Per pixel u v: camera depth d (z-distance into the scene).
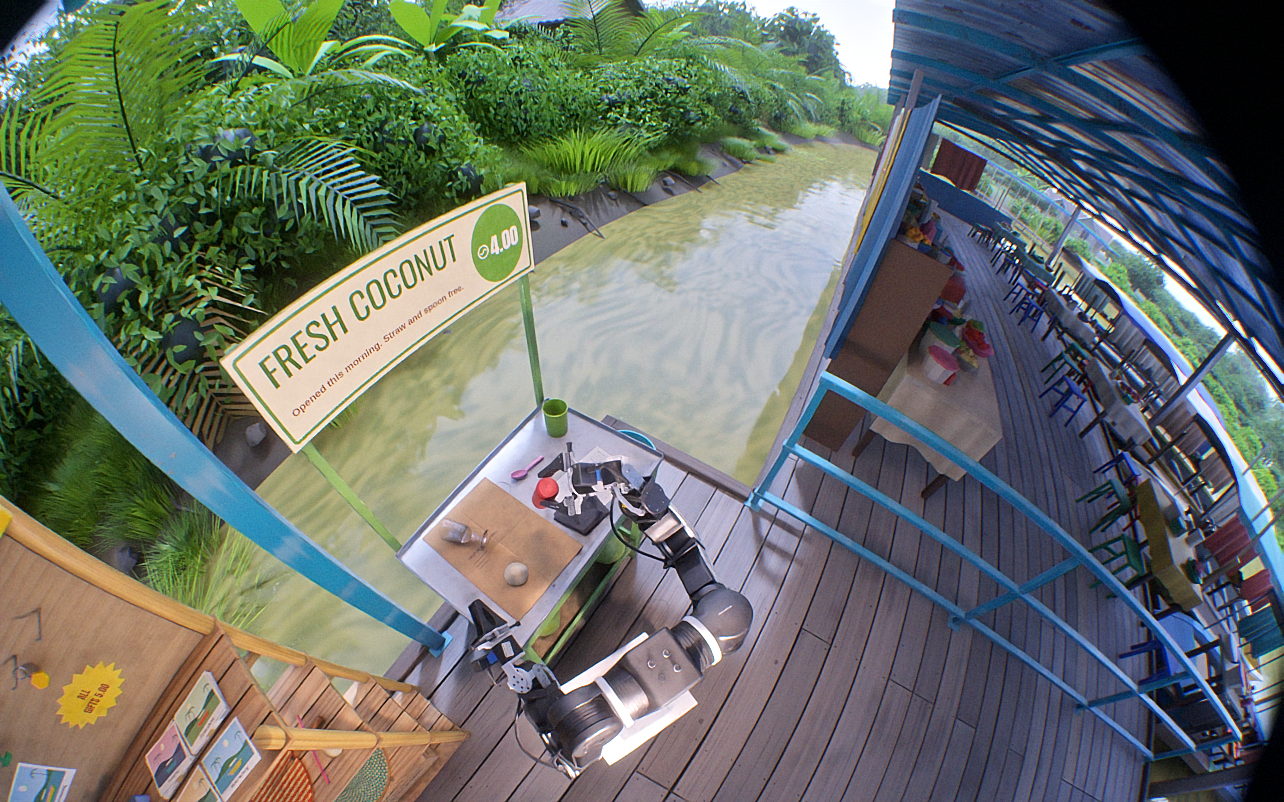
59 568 0.297
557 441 1.403
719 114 7.647
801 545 2.016
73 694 0.327
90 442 2.339
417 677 1.721
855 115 15.396
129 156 1.536
